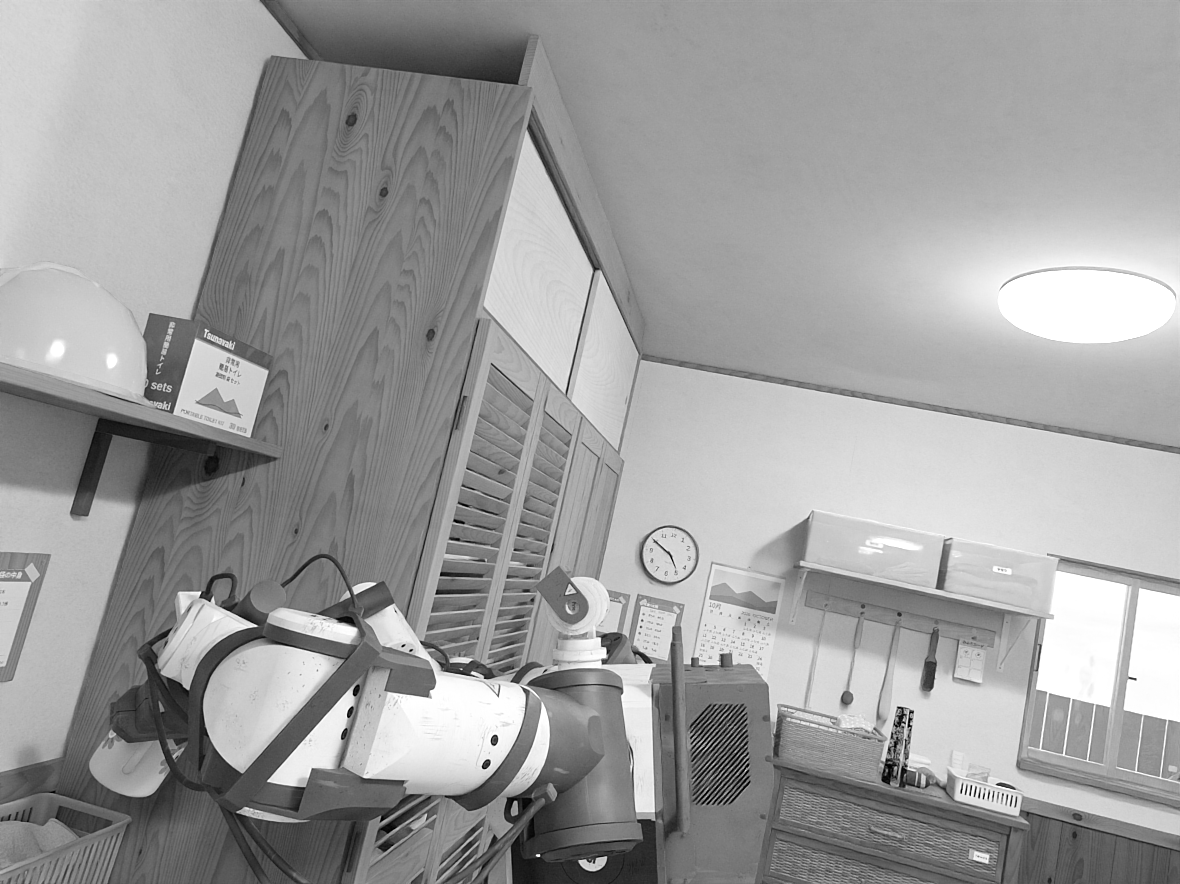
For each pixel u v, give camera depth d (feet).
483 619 5.882
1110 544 10.978
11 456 4.177
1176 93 4.431
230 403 4.651
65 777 4.801
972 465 11.392
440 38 5.400
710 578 11.630
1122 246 6.137
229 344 4.556
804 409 11.849
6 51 3.768
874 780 9.577
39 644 4.566
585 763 2.410
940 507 11.364
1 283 3.411
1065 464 11.219
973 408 11.301
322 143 5.230
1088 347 8.231
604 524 10.003
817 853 9.536
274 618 1.969
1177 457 11.031
